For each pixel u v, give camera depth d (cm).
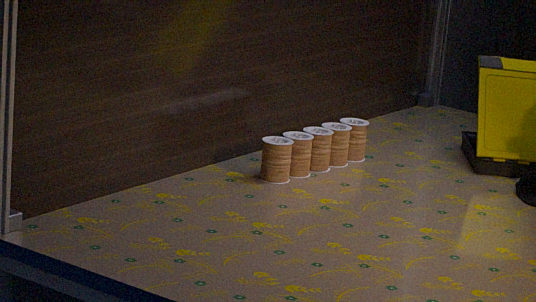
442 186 351.0
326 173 353.5
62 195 311.2
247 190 335.0
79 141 310.6
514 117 363.3
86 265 280.4
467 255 303.3
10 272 293.2
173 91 332.4
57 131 303.9
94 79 308.7
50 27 292.7
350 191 340.7
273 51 360.8
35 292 373.8
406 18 411.2
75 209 312.5
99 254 286.8
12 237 292.6
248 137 362.7
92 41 304.5
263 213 319.6
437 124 410.9
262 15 352.5
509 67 366.3
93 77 308.2
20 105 292.4
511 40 514.8
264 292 273.8
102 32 306.3
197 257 289.4
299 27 367.3
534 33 512.2
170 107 333.2
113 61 312.0
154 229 303.7
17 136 294.3
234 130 356.9
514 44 518.0
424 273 290.6
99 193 321.2
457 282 287.1
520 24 514.5
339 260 294.1
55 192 309.0
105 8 304.8
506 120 363.1
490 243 312.2
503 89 364.8
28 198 302.6
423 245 307.3
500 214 333.1
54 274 284.3
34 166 301.2
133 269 280.3
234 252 293.9
